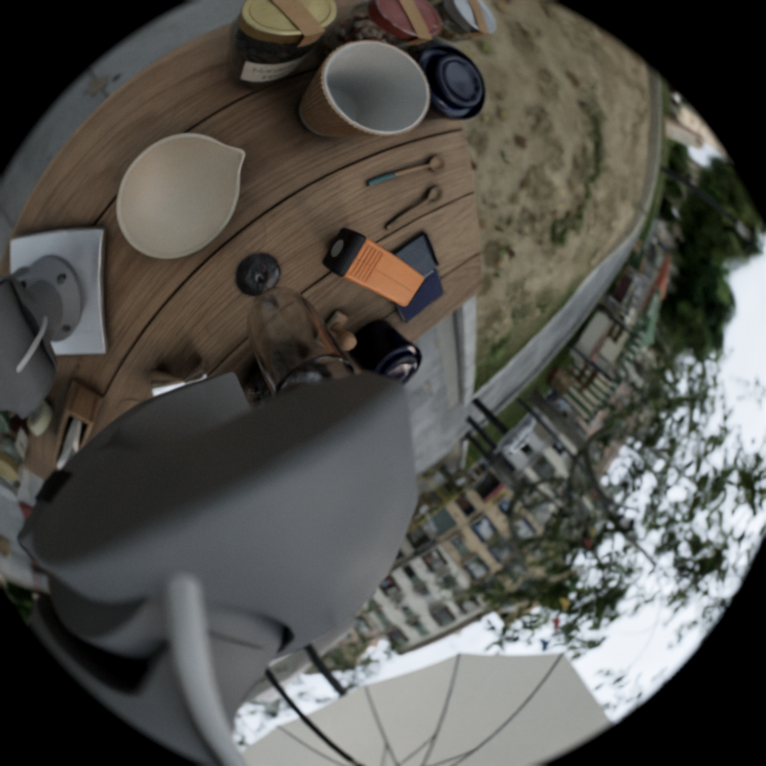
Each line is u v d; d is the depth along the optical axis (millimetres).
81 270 108
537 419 5227
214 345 293
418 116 124
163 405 75
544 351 4822
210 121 106
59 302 91
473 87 111
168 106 63
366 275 187
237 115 116
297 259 281
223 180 152
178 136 79
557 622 1414
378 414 55
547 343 4525
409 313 445
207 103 87
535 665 364
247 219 212
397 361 381
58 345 120
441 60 79
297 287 309
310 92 97
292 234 254
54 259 70
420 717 359
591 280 3920
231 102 100
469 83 107
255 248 241
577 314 4922
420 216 325
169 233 156
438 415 3281
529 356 4189
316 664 1001
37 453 127
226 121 115
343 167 221
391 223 303
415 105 120
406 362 402
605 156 781
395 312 442
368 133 125
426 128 209
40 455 134
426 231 347
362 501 51
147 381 255
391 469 64
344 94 140
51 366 83
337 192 241
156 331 227
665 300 9440
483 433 4076
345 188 241
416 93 109
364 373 79
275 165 182
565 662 260
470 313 1764
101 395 207
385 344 386
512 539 8257
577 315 4998
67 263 88
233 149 116
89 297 131
